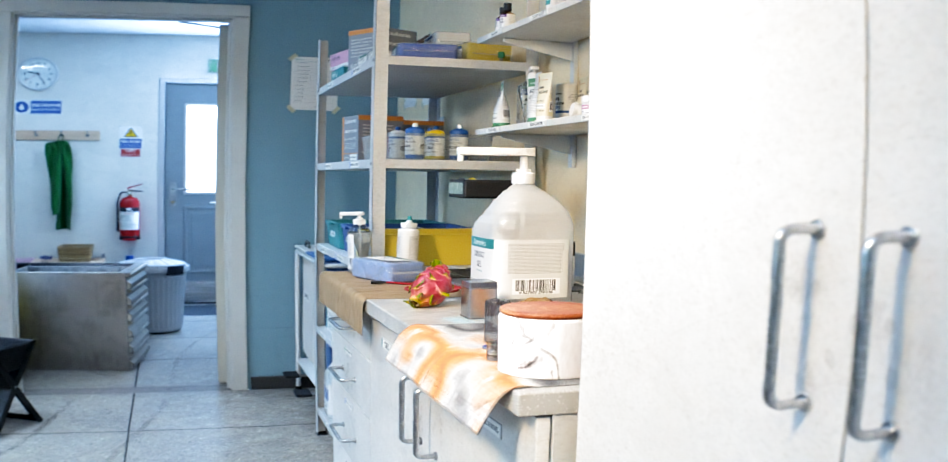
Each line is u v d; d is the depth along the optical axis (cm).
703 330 80.2
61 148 640.2
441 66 247.1
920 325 55.5
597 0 99.4
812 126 65.8
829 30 63.4
